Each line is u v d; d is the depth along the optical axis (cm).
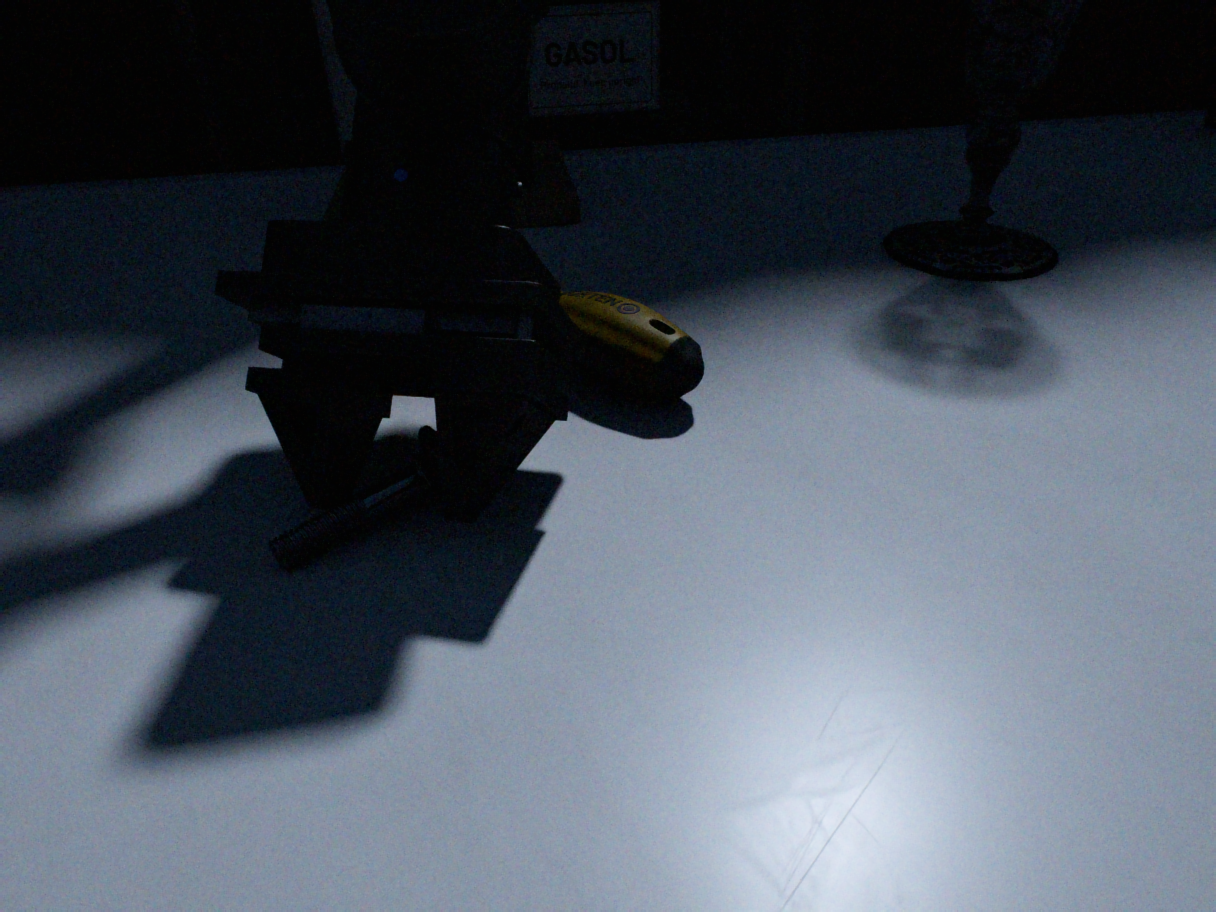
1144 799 19.5
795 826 19.1
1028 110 181.5
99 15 146.0
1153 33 175.9
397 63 22.3
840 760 20.6
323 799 20.0
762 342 39.6
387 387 30.4
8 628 25.1
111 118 154.9
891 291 44.2
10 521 29.5
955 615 24.5
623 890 18.0
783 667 23.1
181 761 21.0
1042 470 30.4
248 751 21.2
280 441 27.8
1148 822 19.0
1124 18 174.0
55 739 21.7
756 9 162.0
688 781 20.2
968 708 21.8
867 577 26.0
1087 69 178.7
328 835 19.3
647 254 49.6
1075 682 22.4
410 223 25.4
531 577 26.4
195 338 41.7
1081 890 17.8
